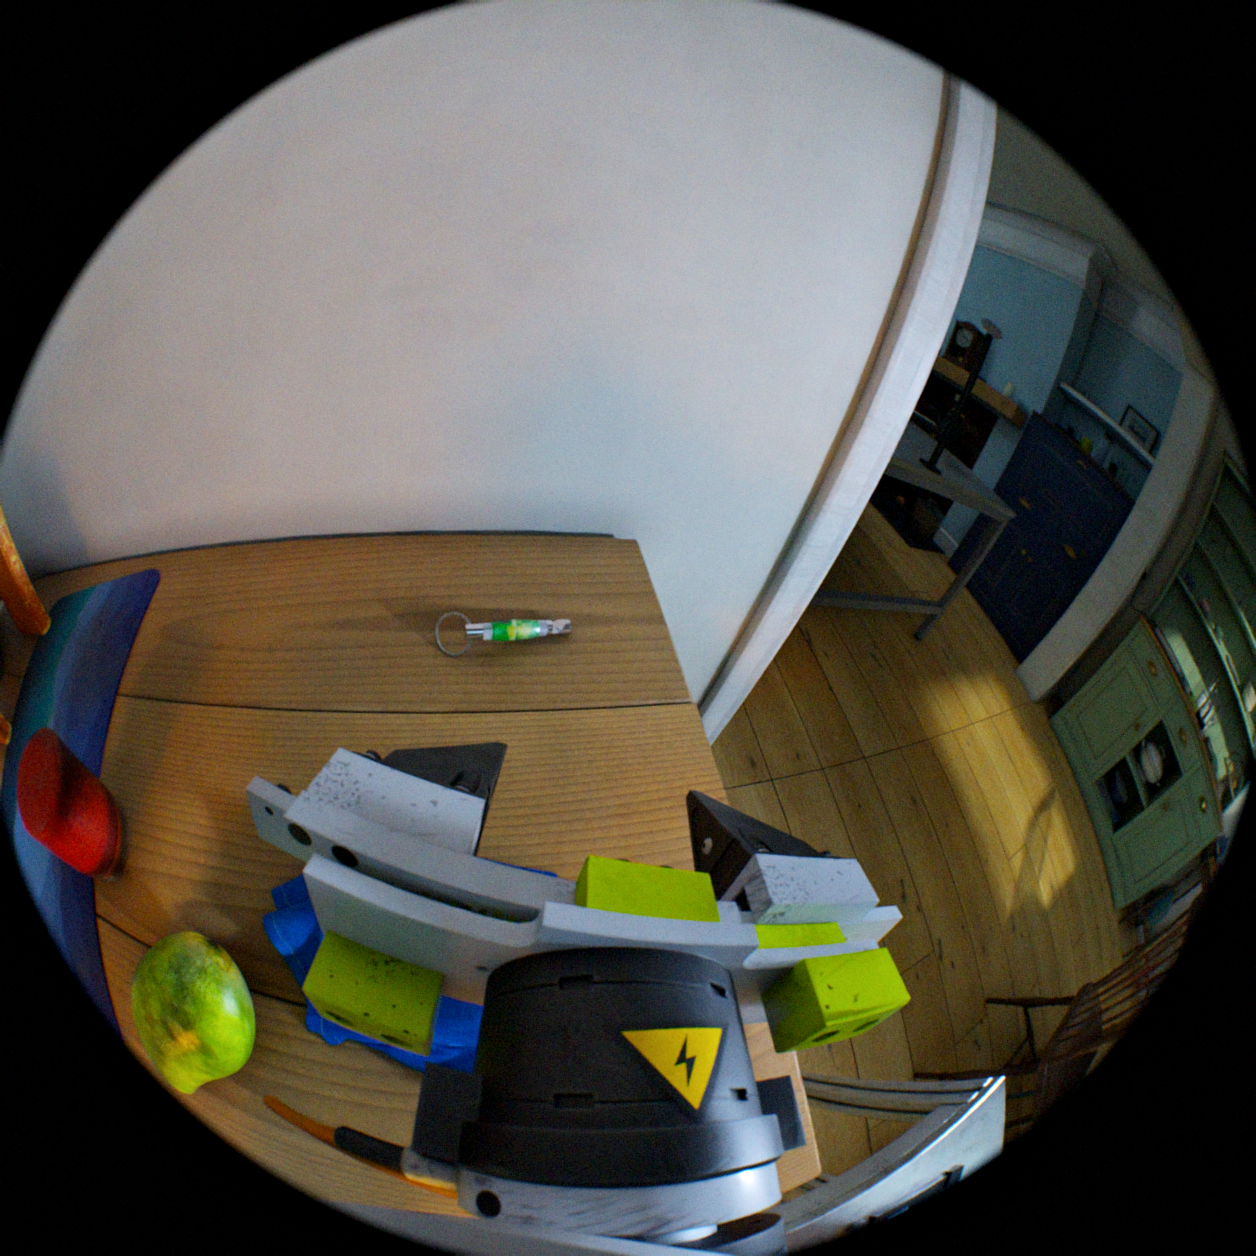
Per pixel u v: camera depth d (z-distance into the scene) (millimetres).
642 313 280
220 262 132
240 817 174
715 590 530
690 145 167
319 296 202
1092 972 523
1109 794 1155
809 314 288
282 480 305
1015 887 932
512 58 80
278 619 275
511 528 410
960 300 1856
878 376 325
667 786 260
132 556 276
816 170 177
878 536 2394
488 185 177
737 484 419
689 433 369
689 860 229
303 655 261
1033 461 1648
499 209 195
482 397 309
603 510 416
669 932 71
